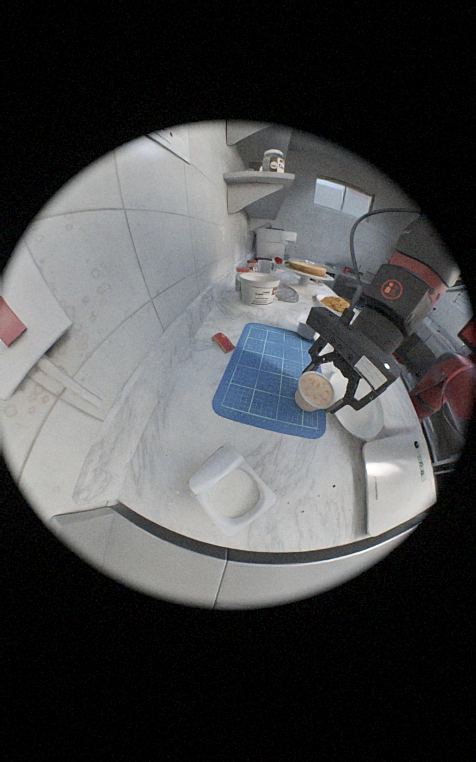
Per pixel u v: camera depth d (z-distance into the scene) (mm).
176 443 186
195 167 124
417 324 72
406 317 67
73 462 76
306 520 103
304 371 236
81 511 59
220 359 302
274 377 265
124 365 166
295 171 801
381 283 80
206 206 242
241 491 119
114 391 151
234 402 232
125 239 105
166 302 237
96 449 102
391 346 100
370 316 113
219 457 139
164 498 129
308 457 166
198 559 71
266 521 111
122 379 165
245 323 396
